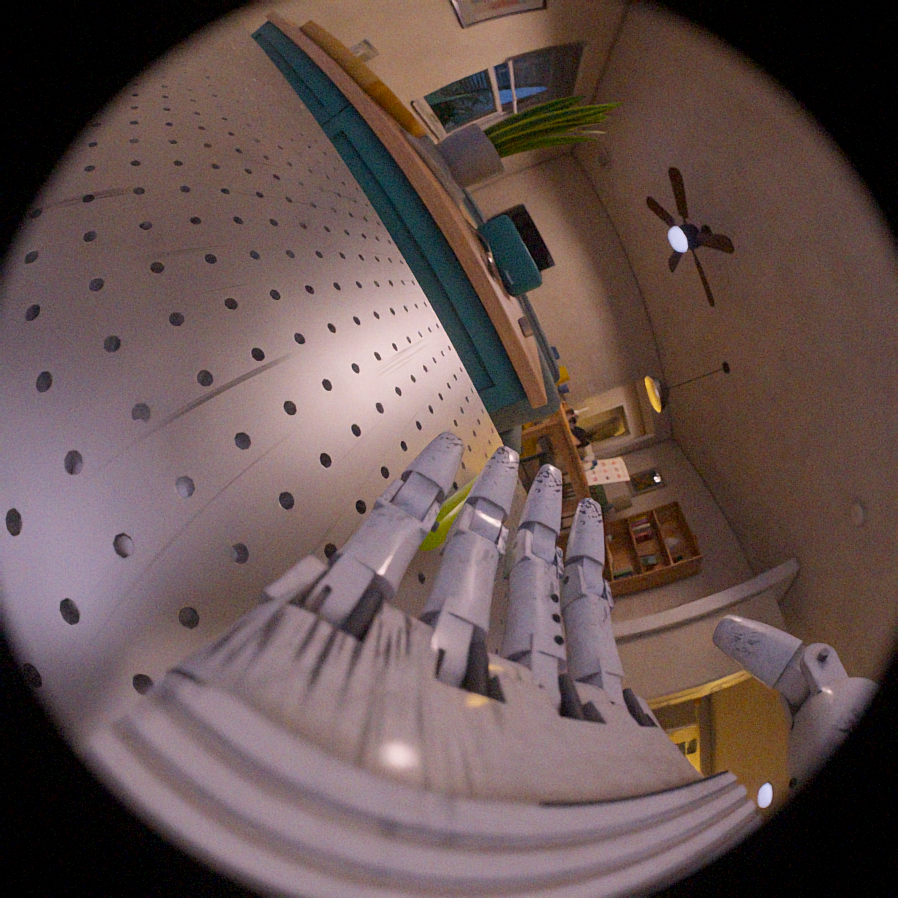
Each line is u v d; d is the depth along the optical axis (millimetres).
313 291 127
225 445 72
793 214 365
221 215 75
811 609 726
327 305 134
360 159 279
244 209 87
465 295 372
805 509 974
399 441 158
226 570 60
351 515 112
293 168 124
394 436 155
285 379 100
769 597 1091
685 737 2114
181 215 56
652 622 1596
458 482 205
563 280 3427
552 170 2575
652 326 3372
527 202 2931
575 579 76
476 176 454
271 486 84
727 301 1411
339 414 123
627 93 720
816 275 434
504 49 521
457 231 312
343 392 129
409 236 344
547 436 3068
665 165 1094
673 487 3425
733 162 506
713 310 1677
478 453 257
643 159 1275
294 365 106
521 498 336
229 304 84
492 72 797
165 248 53
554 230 3072
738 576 1902
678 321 2482
